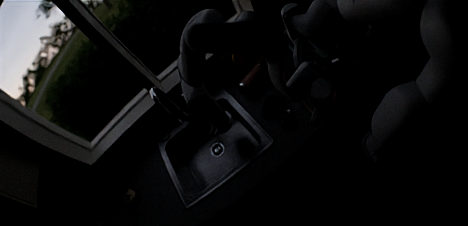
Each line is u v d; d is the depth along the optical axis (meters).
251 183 0.671
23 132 0.499
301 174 1.362
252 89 0.854
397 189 0.883
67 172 0.781
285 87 0.492
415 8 0.186
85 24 0.489
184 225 0.667
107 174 0.995
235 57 0.882
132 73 0.732
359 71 0.710
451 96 0.736
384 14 0.210
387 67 0.671
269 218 1.265
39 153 0.603
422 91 0.209
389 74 0.659
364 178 1.092
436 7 0.108
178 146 1.031
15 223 0.327
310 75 0.497
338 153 1.309
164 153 0.926
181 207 0.722
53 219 0.740
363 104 1.011
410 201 0.755
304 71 0.506
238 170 0.720
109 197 0.878
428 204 0.619
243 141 0.969
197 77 0.568
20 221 0.352
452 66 0.107
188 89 0.644
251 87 0.848
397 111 0.250
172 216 0.711
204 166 0.979
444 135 0.683
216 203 0.678
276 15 0.972
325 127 0.968
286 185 1.365
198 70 0.549
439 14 0.102
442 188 0.583
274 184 1.195
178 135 0.979
